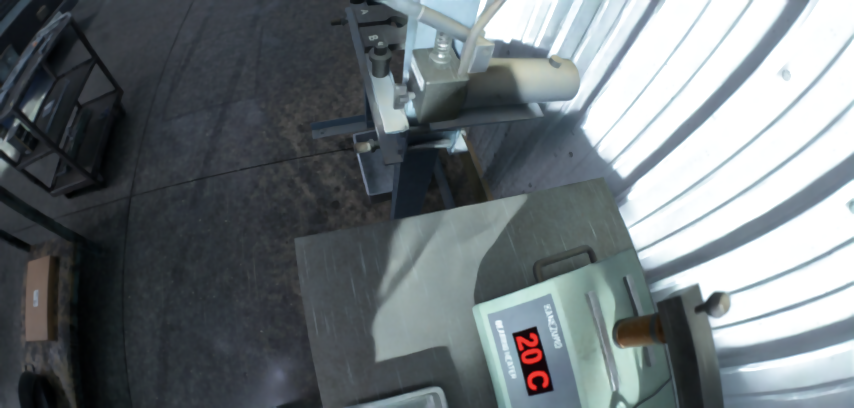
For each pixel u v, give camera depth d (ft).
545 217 1.973
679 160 1.524
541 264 1.524
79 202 4.721
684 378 0.764
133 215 4.711
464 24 1.668
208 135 5.525
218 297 4.258
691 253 1.508
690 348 0.759
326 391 1.472
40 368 2.542
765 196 0.915
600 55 2.006
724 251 1.210
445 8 1.543
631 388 1.110
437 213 1.949
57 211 4.575
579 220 1.976
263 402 3.655
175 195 4.939
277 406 3.651
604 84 2.074
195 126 5.617
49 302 2.996
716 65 1.069
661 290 1.794
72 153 4.522
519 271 1.809
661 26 1.363
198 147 5.397
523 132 3.480
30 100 6.222
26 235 4.213
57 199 4.698
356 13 2.781
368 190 4.682
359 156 4.929
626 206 2.118
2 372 2.639
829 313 0.430
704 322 0.778
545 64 1.741
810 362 0.479
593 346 1.215
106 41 7.320
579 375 1.161
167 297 4.163
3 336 3.041
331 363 1.541
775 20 0.575
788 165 0.734
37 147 3.403
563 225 1.954
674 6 1.198
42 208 4.559
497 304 1.491
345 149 5.506
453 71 1.595
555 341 1.272
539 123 3.124
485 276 1.790
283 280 4.456
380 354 1.578
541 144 3.165
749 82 0.856
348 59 6.534
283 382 3.815
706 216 1.359
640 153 1.879
